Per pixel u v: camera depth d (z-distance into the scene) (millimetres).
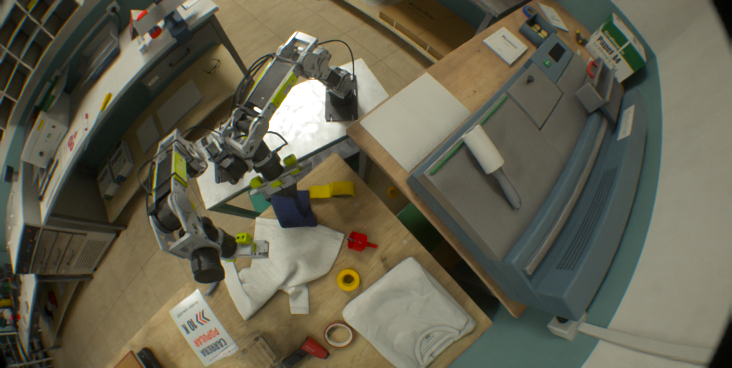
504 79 767
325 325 672
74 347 1060
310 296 694
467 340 652
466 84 755
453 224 575
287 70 485
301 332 665
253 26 1956
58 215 761
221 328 656
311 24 1938
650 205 347
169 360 603
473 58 786
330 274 711
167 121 1501
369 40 1882
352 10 1985
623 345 192
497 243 479
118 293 1347
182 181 396
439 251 1320
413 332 650
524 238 463
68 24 500
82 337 1138
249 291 676
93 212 1247
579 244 382
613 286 336
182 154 455
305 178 780
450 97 739
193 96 1545
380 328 642
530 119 562
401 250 728
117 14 774
